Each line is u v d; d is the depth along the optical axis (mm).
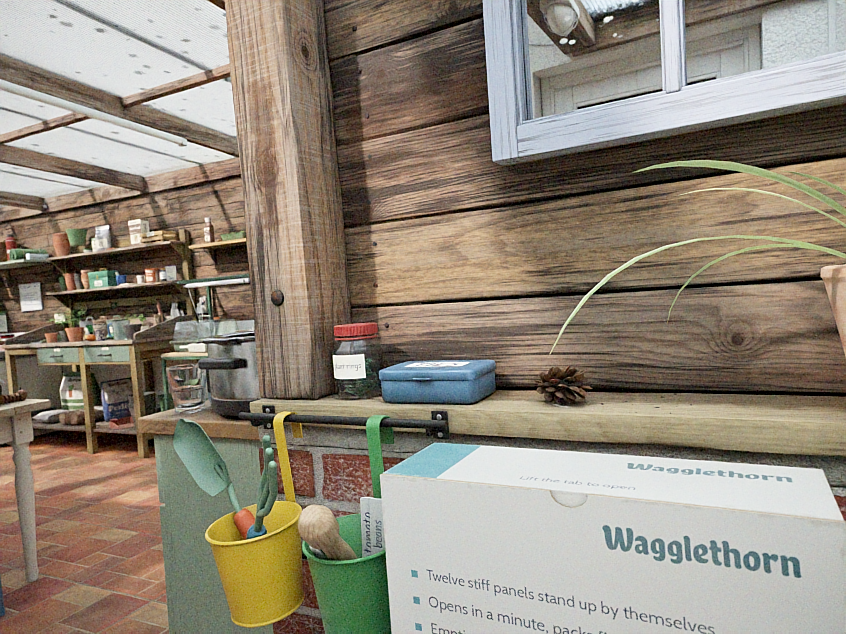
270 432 818
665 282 671
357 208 853
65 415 5055
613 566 425
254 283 822
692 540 399
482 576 473
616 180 687
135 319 5328
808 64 561
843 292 512
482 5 746
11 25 2652
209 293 4881
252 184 810
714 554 394
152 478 3977
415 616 505
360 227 855
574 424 608
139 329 4583
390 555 513
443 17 771
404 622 511
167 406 4483
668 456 580
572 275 719
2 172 4905
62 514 3415
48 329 5572
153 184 5098
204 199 4881
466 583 480
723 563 392
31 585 2553
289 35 776
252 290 826
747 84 584
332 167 844
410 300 825
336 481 770
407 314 828
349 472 759
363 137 840
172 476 1225
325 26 856
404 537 505
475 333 782
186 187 4965
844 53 554
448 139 780
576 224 712
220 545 651
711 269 649
